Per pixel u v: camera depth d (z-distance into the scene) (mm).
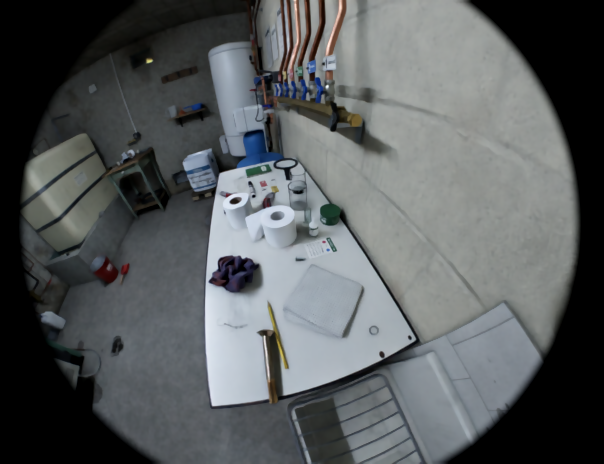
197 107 1710
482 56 92
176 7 729
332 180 656
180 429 528
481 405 127
